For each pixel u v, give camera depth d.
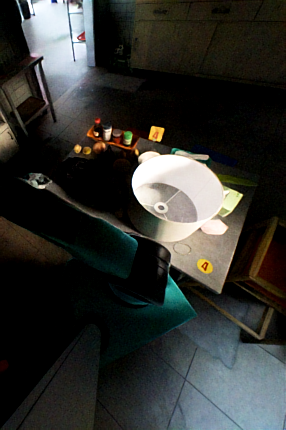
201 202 0.748
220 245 0.702
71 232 0.358
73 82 2.972
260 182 1.514
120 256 0.349
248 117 1.905
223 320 1.103
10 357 1.200
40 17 5.368
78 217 0.394
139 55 2.475
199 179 0.725
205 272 0.664
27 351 1.200
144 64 2.518
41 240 1.601
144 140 1.065
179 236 0.683
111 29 2.817
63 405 0.108
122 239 0.361
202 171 0.693
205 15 1.819
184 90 2.336
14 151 2.109
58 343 1.193
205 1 1.759
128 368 1.069
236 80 2.042
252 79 1.970
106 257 0.337
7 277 1.484
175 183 0.848
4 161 2.060
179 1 1.858
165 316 0.478
